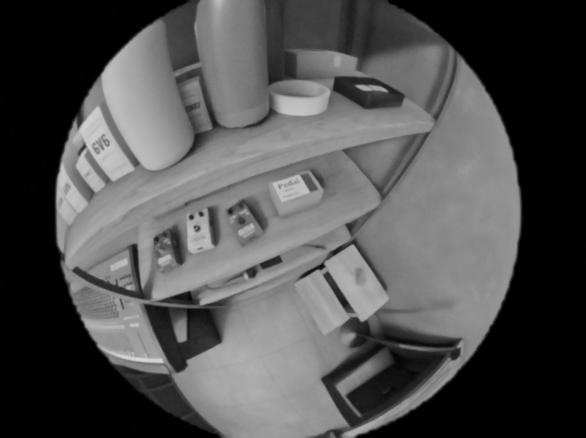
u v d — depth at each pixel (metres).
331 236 0.867
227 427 0.429
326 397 0.720
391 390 0.446
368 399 0.477
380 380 0.623
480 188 0.251
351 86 0.220
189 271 0.418
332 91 0.260
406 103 0.278
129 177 0.151
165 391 0.468
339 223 0.504
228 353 0.912
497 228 0.200
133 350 0.328
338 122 0.197
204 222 0.454
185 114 0.134
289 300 1.140
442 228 0.430
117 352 0.265
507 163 0.111
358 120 0.204
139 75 0.061
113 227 0.128
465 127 0.235
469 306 0.300
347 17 0.257
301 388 0.779
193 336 0.683
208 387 0.721
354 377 0.729
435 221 0.455
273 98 0.195
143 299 0.330
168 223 0.493
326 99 0.197
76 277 0.106
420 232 0.536
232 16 0.066
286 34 0.298
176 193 0.149
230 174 0.166
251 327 1.030
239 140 0.173
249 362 0.888
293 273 1.130
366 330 0.987
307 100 0.184
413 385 0.284
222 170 0.157
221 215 0.512
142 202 0.133
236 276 0.755
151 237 0.463
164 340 0.421
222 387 0.743
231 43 0.091
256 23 0.083
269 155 0.170
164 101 0.098
